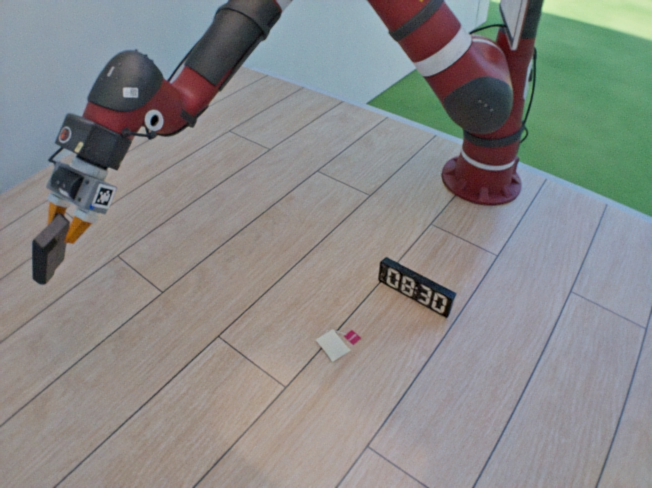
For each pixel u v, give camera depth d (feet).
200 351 2.655
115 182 3.830
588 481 2.066
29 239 3.337
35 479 2.074
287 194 3.681
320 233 3.359
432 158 4.026
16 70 4.087
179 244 3.289
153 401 2.422
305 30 7.456
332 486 2.110
